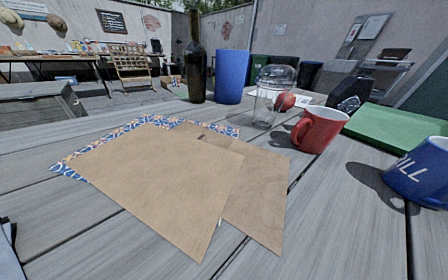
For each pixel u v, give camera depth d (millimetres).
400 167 212
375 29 1917
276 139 333
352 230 166
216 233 157
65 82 1377
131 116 406
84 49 2360
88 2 3223
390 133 380
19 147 267
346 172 249
